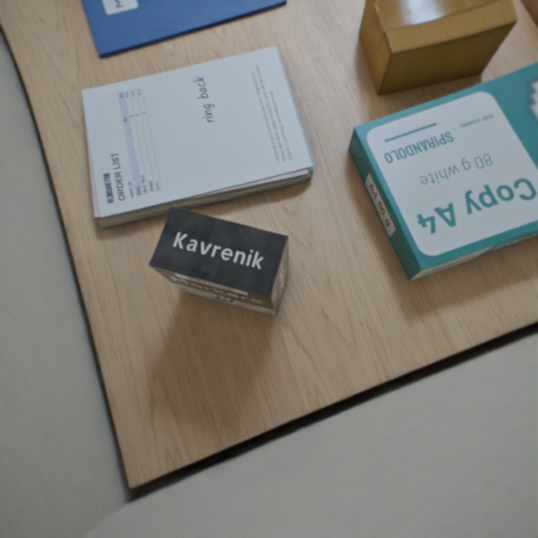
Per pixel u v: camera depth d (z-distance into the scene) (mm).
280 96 552
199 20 620
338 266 507
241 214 533
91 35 626
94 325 498
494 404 254
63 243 551
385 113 567
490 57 548
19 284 414
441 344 475
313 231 522
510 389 276
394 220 474
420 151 490
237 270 375
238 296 410
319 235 520
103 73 606
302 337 483
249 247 381
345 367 471
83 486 394
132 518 365
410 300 491
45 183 570
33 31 630
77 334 492
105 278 515
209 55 608
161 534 270
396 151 491
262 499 250
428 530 137
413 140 494
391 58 507
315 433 405
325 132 563
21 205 480
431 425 262
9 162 495
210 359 480
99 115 555
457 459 187
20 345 378
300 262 510
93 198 522
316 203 533
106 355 487
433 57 521
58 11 639
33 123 615
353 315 488
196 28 617
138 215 522
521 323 478
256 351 481
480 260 501
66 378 432
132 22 623
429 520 143
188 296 504
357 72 588
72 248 528
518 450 173
